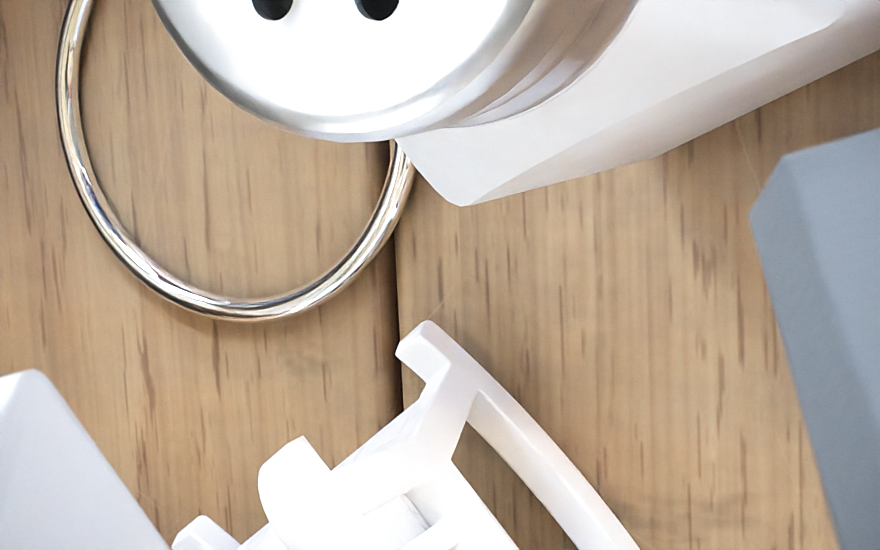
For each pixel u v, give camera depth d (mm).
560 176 159
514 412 205
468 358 205
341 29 105
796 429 193
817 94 185
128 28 236
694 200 195
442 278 215
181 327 240
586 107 127
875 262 50
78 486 68
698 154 194
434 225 215
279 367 232
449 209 213
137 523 73
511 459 205
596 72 123
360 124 106
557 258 206
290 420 233
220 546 228
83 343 251
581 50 113
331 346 227
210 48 111
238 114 228
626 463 205
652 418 203
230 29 110
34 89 248
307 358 229
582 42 112
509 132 130
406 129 106
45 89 247
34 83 248
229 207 232
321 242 225
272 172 227
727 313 195
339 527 163
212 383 239
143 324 244
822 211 54
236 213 232
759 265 192
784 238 55
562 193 204
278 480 163
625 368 203
